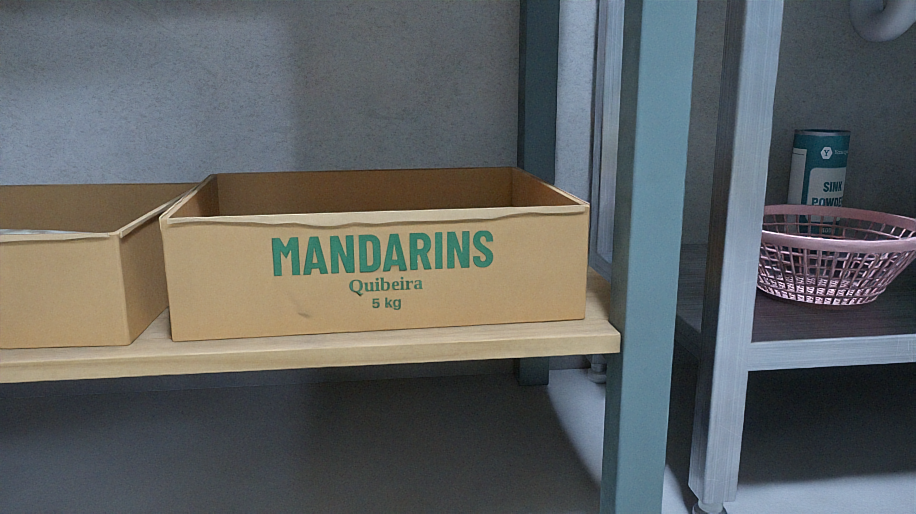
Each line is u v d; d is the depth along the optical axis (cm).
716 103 109.5
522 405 103.9
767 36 64.1
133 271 63.1
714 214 70.0
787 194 114.3
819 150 99.7
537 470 87.0
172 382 108.9
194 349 61.1
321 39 100.6
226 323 63.0
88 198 85.7
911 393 107.4
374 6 100.5
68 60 97.4
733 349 70.9
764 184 67.3
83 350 61.0
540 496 81.7
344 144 104.3
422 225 63.7
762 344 71.1
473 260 65.1
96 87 98.6
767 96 65.4
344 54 101.5
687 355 118.3
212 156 102.5
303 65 101.1
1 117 98.0
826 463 88.4
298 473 86.5
